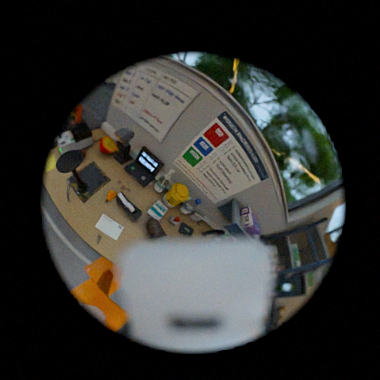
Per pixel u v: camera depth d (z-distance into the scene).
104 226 0.290
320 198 0.320
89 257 0.511
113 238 0.301
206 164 0.452
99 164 0.337
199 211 0.636
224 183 0.496
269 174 0.360
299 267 0.300
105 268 0.586
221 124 0.288
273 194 0.421
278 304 0.767
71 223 0.174
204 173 0.494
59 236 0.296
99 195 0.312
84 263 0.433
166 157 0.493
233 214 0.462
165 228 0.511
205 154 0.414
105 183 0.347
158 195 0.563
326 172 1.052
